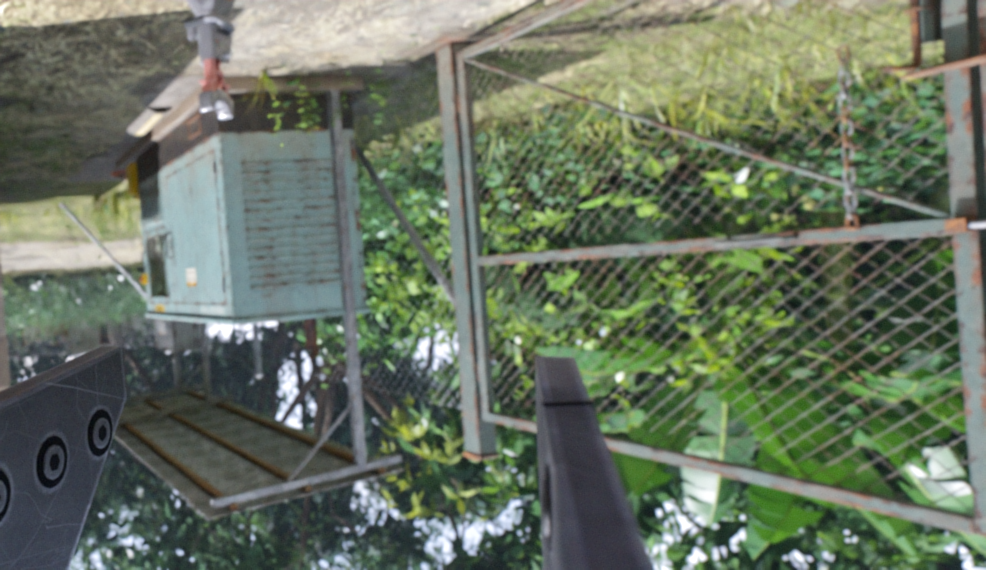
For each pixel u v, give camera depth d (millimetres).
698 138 2175
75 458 114
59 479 110
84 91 3556
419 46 3222
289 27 2849
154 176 4693
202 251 3886
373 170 4003
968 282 1651
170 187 4362
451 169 3233
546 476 68
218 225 3619
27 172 5823
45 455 106
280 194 3585
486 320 3128
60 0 2412
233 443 4732
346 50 3205
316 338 3865
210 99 1934
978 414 1654
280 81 3534
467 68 3113
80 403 116
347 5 2657
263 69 3391
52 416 109
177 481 4095
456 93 3181
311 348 3862
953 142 1657
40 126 4237
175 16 2638
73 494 114
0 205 7813
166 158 4401
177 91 3671
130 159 5163
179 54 3087
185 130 4007
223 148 3519
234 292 3528
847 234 1846
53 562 108
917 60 1681
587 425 68
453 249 3263
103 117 4134
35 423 105
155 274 5130
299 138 3610
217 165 3571
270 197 3573
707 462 2222
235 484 3909
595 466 59
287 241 3592
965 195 1645
